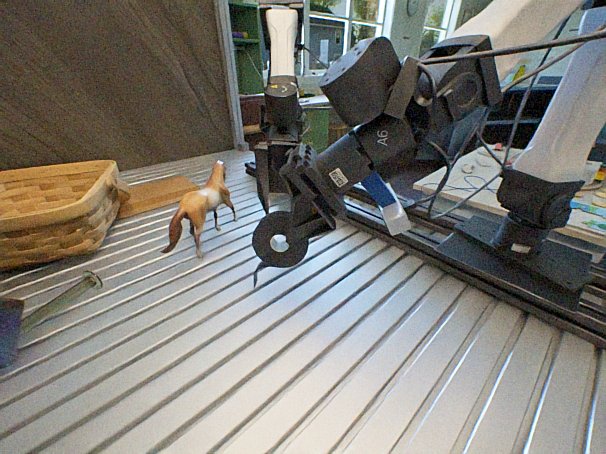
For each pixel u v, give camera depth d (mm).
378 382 322
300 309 435
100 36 809
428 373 331
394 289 462
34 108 777
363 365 342
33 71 748
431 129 277
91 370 338
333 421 287
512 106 3353
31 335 383
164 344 378
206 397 309
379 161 292
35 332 387
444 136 2915
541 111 3016
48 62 760
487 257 457
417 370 334
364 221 602
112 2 798
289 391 314
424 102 259
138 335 390
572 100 326
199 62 1015
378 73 244
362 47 242
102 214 554
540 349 358
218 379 327
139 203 745
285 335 379
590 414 295
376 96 249
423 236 528
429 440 272
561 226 397
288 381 325
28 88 754
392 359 347
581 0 250
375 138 279
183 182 879
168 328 391
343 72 233
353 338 374
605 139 4387
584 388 314
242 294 449
